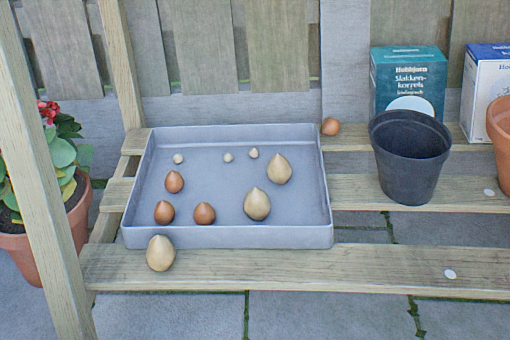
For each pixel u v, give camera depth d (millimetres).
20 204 685
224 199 915
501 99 890
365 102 1131
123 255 837
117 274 807
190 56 1136
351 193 907
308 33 1152
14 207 907
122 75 1082
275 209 884
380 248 804
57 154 958
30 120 647
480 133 988
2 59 595
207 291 1017
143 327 965
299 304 974
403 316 941
